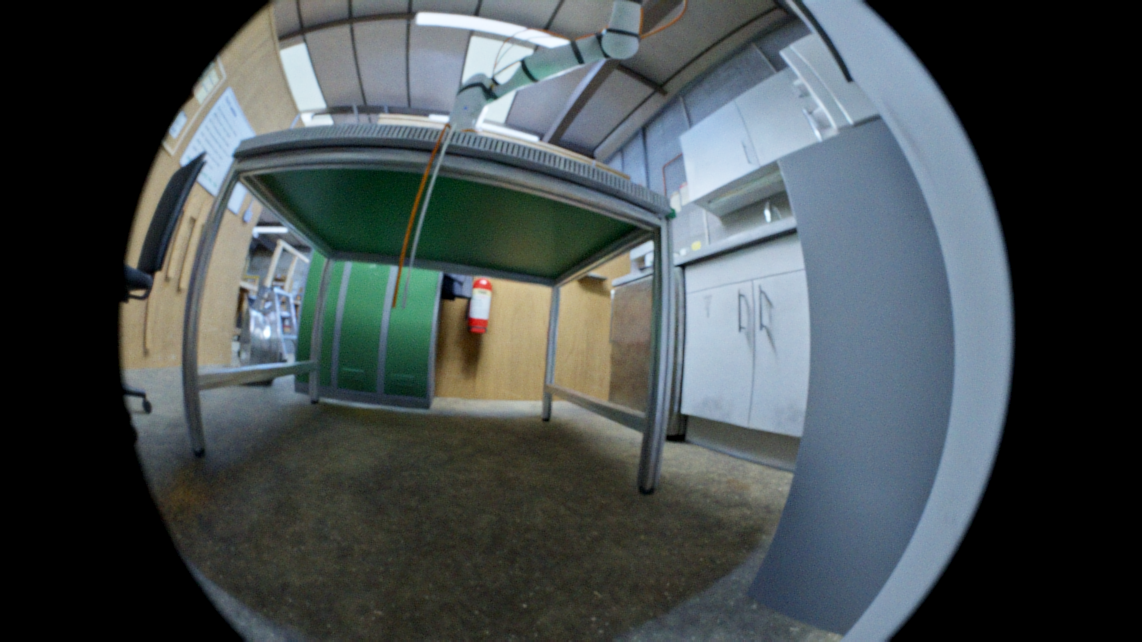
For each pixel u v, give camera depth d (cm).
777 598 17.2
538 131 319.9
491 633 18.7
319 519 29.0
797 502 22.2
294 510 27.0
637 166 253.1
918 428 9.6
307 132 29.6
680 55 155.8
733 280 94.6
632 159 262.3
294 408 79.9
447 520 44.6
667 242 71.6
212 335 78.7
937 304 8.6
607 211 66.3
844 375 20.6
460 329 188.3
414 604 20.2
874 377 16.7
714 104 149.5
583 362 228.4
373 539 31.1
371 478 52.4
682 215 193.1
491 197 69.1
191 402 16.7
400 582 23.6
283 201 51.0
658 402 65.8
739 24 89.8
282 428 57.5
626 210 65.3
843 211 20.0
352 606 14.6
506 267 134.1
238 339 238.8
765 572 21.5
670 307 69.2
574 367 224.7
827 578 12.4
